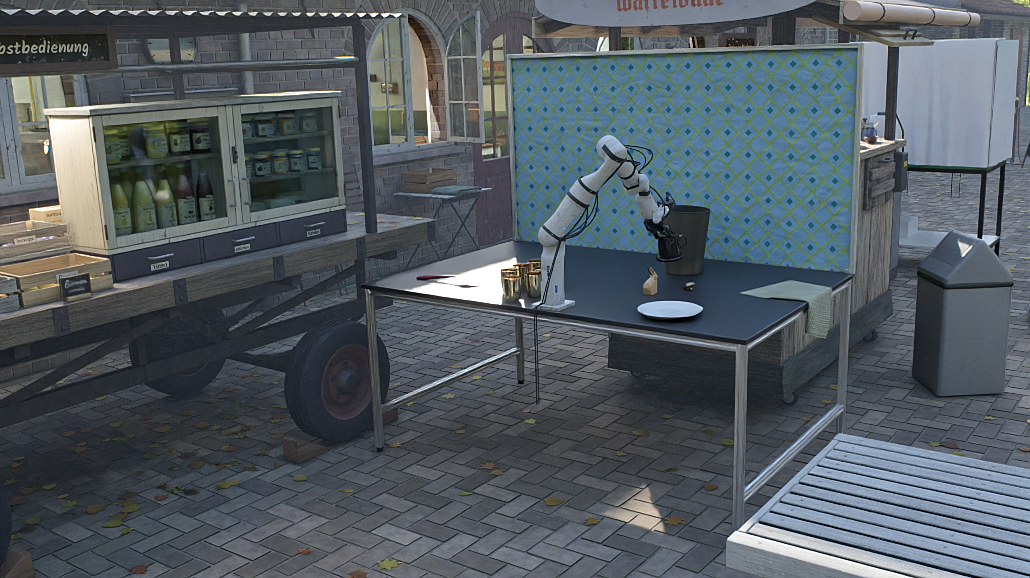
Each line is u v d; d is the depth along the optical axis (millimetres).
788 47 4421
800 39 15941
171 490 4418
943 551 2137
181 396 5701
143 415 5408
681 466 4492
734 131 4670
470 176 9530
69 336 4812
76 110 3795
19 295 3555
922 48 7655
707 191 4815
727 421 5013
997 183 13016
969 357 5169
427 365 6119
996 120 7571
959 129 7612
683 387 5547
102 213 3852
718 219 4810
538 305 4001
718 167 4755
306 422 4694
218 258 4313
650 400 5371
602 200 5178
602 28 5573
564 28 5360
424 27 9044
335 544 3879
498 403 5400
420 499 4250
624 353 5443
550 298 4013
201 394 5717
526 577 3582
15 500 4358
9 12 3200
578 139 5189
